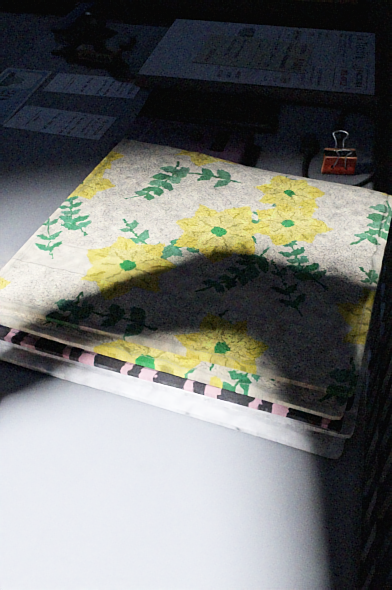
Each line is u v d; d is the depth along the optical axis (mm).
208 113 692
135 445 379
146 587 315
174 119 689
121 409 399
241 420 387
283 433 380
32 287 451
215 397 394
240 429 385
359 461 372
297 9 1124
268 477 362
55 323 430
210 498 352
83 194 544
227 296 444
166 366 400
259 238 496
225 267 469
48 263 472
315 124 691
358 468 368
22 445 379
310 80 744
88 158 636
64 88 761
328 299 442
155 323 424
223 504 349
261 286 452
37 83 772
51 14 3194
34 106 724
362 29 3025
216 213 522
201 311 433
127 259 476
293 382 388
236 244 490
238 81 742
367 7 3270
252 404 387
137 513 346
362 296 444
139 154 595
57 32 821
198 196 541
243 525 340
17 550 330
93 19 772
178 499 352
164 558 327
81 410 398
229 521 342
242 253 481
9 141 663
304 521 342
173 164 581
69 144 658
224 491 356
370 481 857
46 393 409
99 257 477
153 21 3114
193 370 398
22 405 401
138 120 664
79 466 368
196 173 569
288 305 437
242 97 722
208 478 362
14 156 639
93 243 491
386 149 1306
